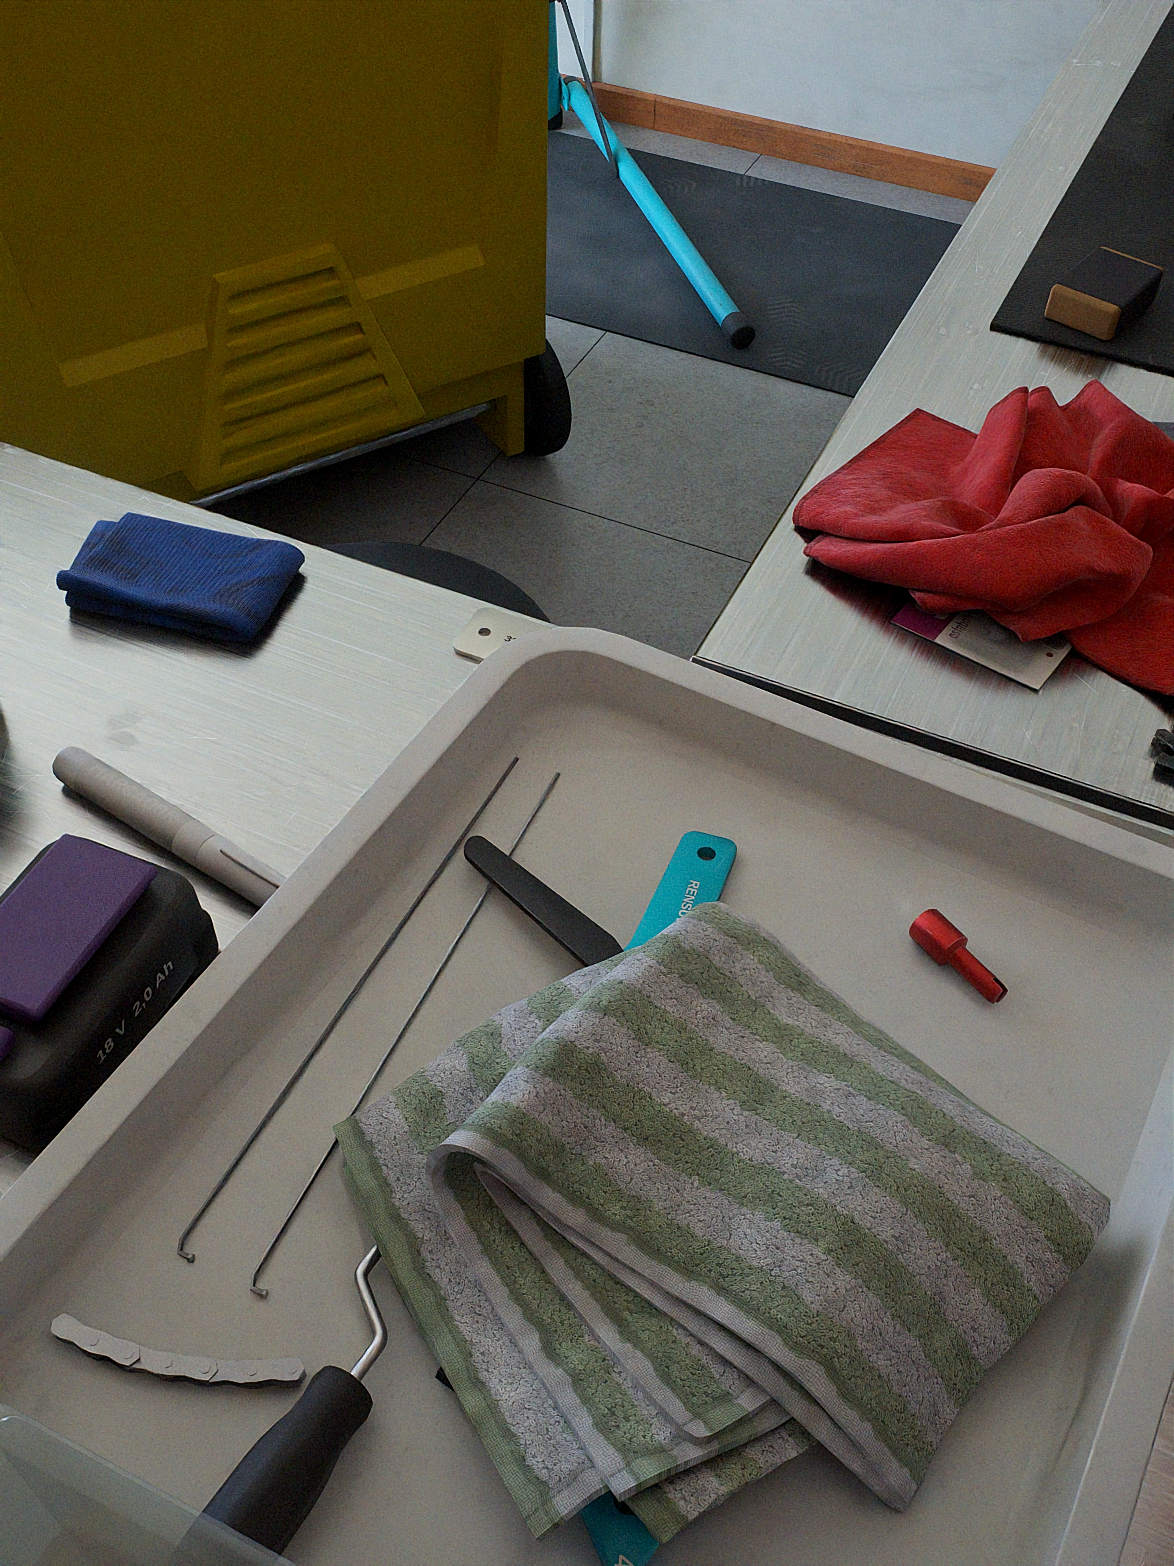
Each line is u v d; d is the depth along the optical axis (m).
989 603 0.729
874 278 2.661
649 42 2.949
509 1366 0.472
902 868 0.633
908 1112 0.508
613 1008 0.519
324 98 1.705
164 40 1.567
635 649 0.677
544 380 2.144
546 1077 0.502
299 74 1.670
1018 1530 0.457
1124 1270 0.507
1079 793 0.678
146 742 0.680
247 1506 0.433
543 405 2.165
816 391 2.425
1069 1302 0.507
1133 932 0.611
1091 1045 0.576
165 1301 0.501
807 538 0.789
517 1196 0.505
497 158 1.857
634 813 0.651
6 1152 0.542
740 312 2.492
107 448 1.826
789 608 0.751
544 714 0.688
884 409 0.871
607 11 2.943
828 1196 0.480
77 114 1.568
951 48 2.713
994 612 0.733
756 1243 0.475
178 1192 0.528
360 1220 0.522
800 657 0.726
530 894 0.603
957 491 0.810
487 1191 0.508
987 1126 0.515
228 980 0.552
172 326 1.789
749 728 0.657
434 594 0.753
